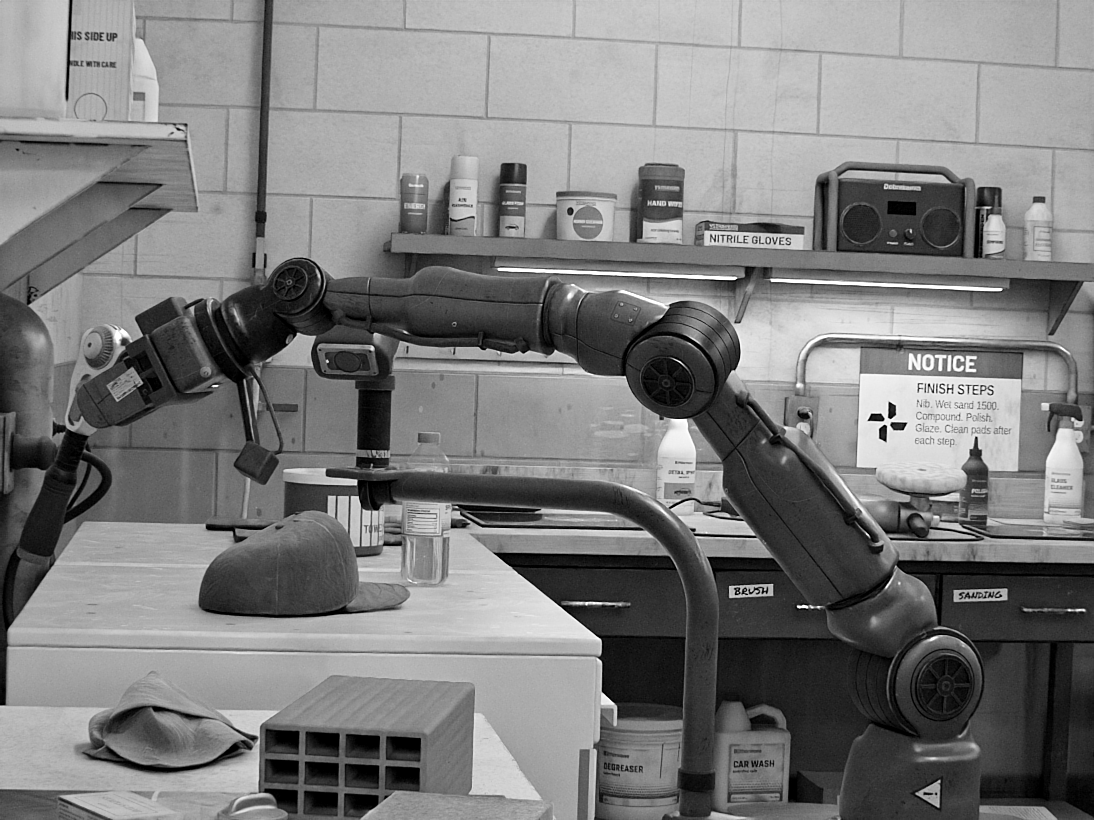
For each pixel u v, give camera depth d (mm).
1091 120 5675
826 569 1659
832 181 5395
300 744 1744
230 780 2017
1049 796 5638
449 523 3033
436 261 5438
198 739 2109
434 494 1906
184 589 2882
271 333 1728
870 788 1682
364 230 5409
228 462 5383
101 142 2460
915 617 1672
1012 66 5637
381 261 5418
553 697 2546
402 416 5442
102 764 2065
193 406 5365
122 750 2080
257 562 2641
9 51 2415
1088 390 5704
